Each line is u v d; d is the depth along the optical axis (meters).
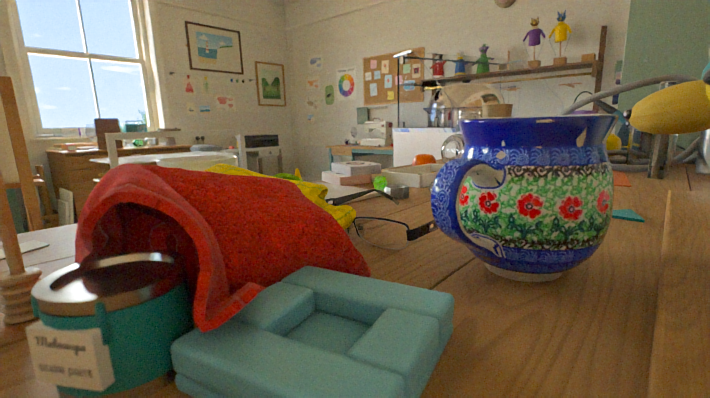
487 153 0.217
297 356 0.130
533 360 0.158
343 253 0.216
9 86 1.407
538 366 0.155
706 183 0.567
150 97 4.306
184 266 0.157
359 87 4.776
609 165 0.210
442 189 0.194
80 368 0.129
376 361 0.127
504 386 0.143
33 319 0.204
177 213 0.137
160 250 0.177
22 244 0.338
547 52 3.307
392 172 0.623
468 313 0.199
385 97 4.525
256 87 5.218
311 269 0.208
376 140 4.247
